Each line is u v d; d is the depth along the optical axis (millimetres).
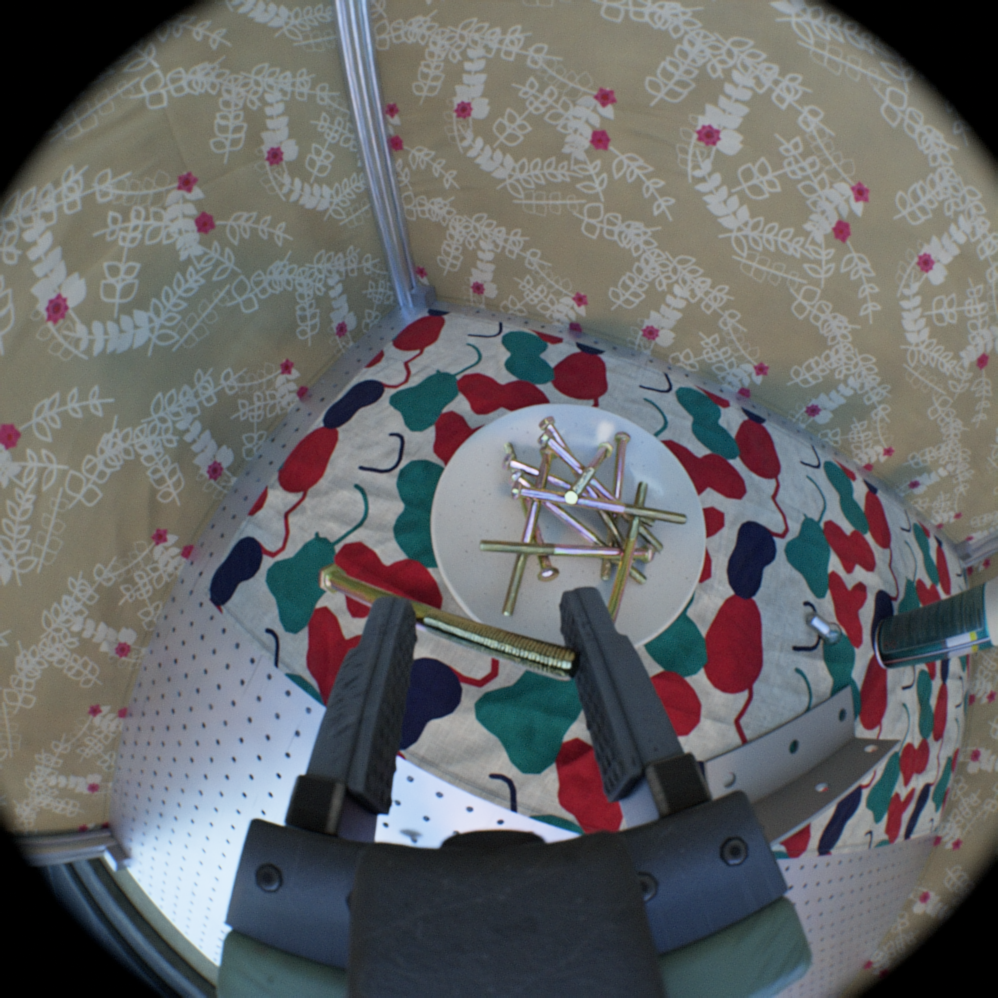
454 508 258
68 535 119
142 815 117
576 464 232
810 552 259
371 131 193
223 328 218
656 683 220
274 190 176
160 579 231
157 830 115
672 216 220
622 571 214
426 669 228
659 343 357
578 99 146
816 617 216
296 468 309
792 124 81
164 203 93
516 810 180
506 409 335
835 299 189
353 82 133
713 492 291
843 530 268
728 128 117
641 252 269
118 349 126
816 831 132
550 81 134
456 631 92
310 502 291
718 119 114
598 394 344
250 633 234
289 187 187
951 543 247
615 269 300
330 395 356
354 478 302
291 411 348
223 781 168
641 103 131
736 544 267
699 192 186
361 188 261
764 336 274
